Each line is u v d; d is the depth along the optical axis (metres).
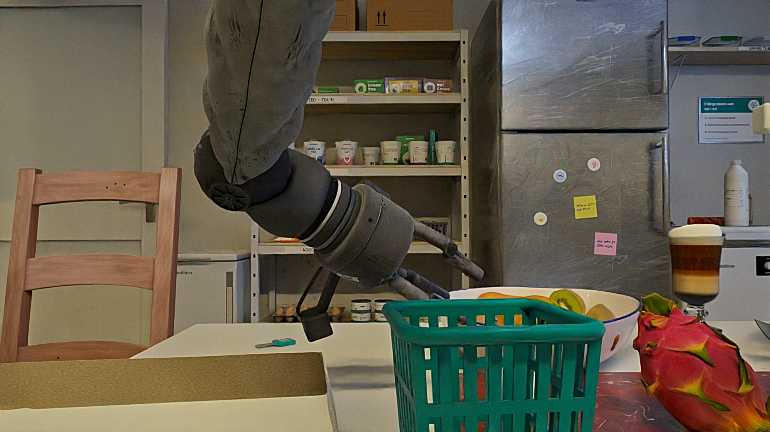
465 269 0.544
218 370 0.387
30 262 1.323
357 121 2.677
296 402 0.290
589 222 1.953
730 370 0.405
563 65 1.960
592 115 1.958
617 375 0.601
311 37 0.330
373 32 2.301
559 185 1.954
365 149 2.504
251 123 0.371
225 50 0.338
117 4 2.542
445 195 2.673
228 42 0.329
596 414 0.477
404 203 2.672
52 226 2.533
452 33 2.297
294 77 0.351
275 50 0.327
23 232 1.329
